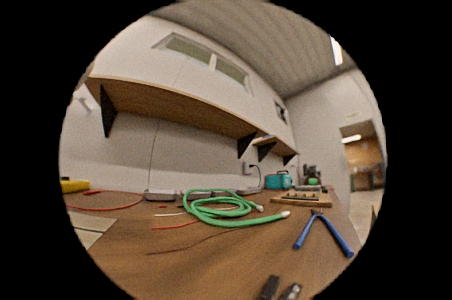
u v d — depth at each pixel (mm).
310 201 229
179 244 104
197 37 817
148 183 422
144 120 439
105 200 169
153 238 102
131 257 52
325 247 60
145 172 418
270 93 1801
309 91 1759
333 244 57
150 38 421
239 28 817
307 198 252
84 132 212
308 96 1810
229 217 226
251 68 1572
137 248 70
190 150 588
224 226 169
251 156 923
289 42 859
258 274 56
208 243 116
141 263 51
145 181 411
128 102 308
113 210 138
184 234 134
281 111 1837
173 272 54
